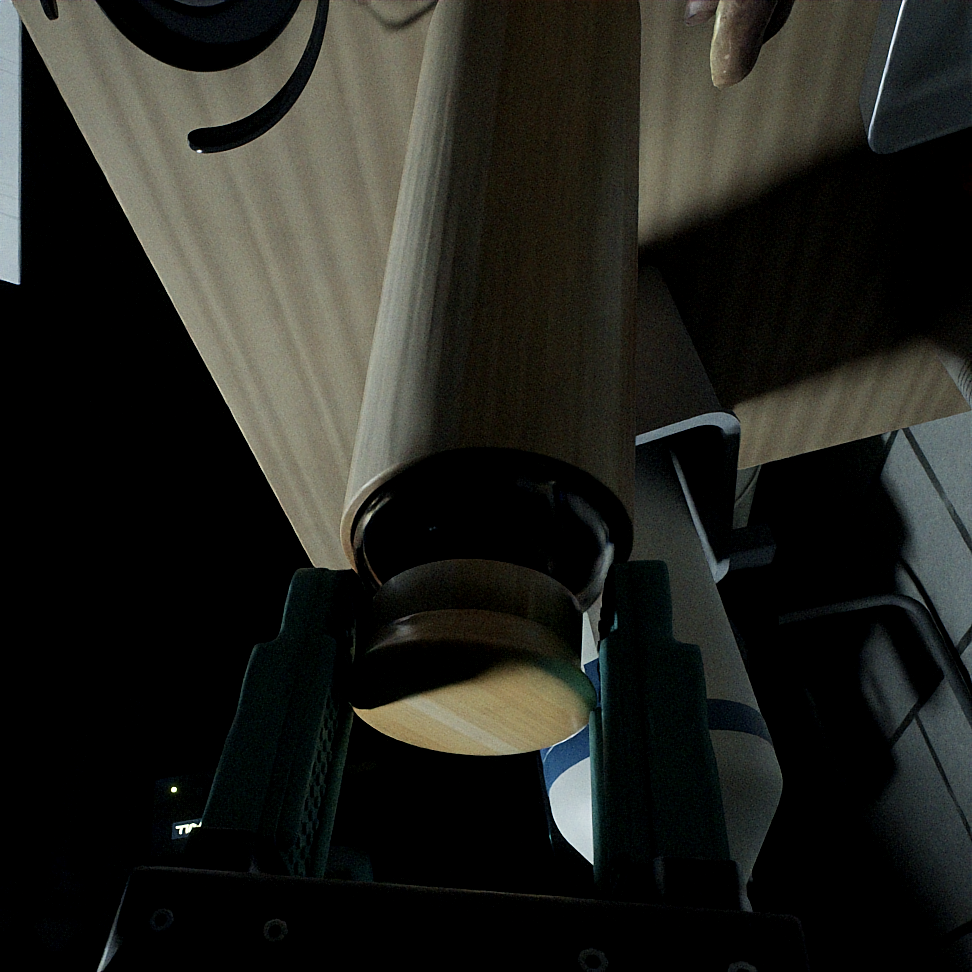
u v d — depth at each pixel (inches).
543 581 6.27
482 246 7.02
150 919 4.48
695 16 12.42
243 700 5.90
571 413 6.35
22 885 88.82
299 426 19.89
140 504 68.48
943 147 14.86
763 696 55.76
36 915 82.74
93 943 86.44
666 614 5.70
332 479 21.53
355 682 6.57
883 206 15.77
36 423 60.38
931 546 30.26
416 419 6.54
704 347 18.43
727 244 16.30
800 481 41.74
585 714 6.44
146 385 57.85
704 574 14.51
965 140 14.78
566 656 6.12
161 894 4.57
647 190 15.28
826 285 17.21
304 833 5.82
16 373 56.45
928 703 32.79
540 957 3.96
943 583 29.92
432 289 7.11
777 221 15.93
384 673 6.24
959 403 20.28
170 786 71.92
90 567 75.53
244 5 12.34
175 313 52.98
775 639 50.76
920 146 14.83
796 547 44.10
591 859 13.92
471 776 80.84
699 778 4.81
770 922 3.86
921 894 36.87
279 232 15.63
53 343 54.50
